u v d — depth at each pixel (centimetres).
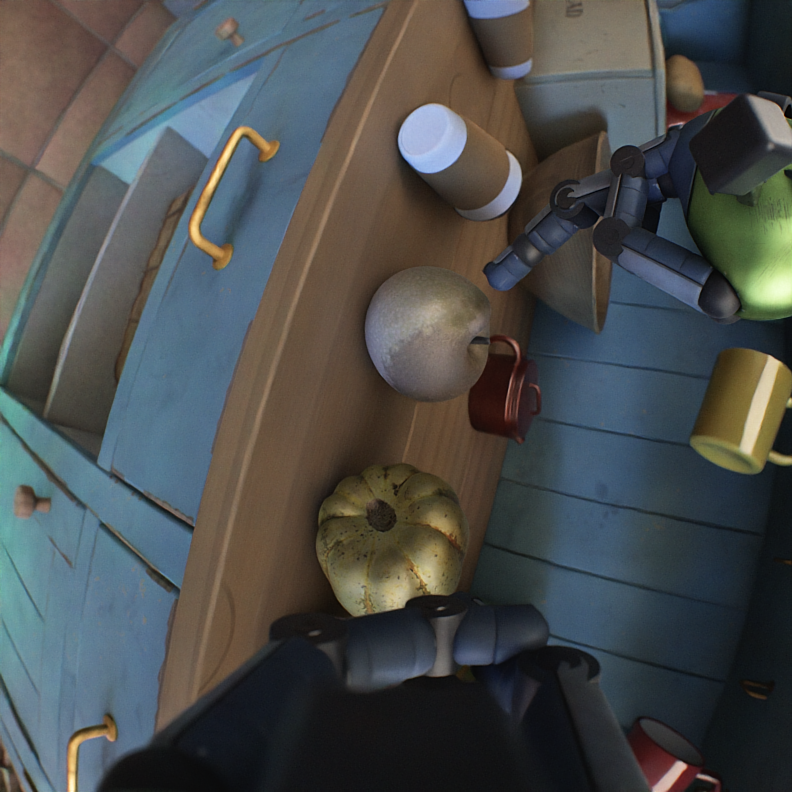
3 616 41.7
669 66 39.2
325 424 25.9
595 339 58.3
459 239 38.0
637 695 43.7
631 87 38.9
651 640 45.0
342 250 24.6
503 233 47.7
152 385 30.7
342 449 27.7
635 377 54.4
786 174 10.3
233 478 21.1
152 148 56.2
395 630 9.1
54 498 36.5
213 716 5.1
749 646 35.9
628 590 48.2
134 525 27.9
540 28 44.0
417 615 9.7
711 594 43.0
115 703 25.2
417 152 25.6
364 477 25.7
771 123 7.1
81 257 72.6
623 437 53.4
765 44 40.9
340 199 23.6
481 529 57.5
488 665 10.0
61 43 60.2
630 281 57.5
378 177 26.2
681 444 49.9
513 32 31.6
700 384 49.8
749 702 30.3
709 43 53.5
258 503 22.0
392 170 27.4
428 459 39.1
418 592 21.3
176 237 35.5
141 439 29.8
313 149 28.7
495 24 31.1
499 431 45.1
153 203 58.3
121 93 76.2
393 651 8.8
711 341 50.1
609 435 54.4
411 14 25.7
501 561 57.0
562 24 42.5
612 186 16.2
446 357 23.9
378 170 26.1
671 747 30.7
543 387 60.4
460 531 23.2
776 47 36.8
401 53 25.6
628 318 56.6
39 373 69.2
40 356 68.9
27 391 67.5
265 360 22.0
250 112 35.9
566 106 45.3
